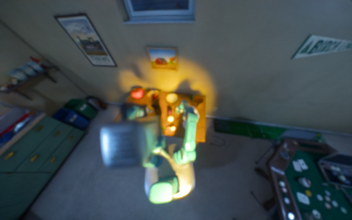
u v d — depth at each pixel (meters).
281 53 0.916
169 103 1.535
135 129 0.205
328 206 0.739
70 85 2.016
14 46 1.267
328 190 0.804
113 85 1.886
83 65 1.569
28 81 1.309
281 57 0.944
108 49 1.243
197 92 1.626
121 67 1.467
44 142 1.354
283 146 1.058
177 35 0.976
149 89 1.790
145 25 0.947
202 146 1.819
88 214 1.262
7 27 1.190
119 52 1.255
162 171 0.850
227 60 1.091
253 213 1.225
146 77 1.553
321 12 0.644
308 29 0.733
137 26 0.966
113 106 2.496
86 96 2.387
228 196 1.353
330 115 1.451
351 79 0.960
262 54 0.962
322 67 0.932
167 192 0.492
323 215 0.712
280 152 1.020
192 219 1.221
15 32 1.249
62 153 1.590
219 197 1.351
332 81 1.021
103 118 2.273
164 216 1.247
